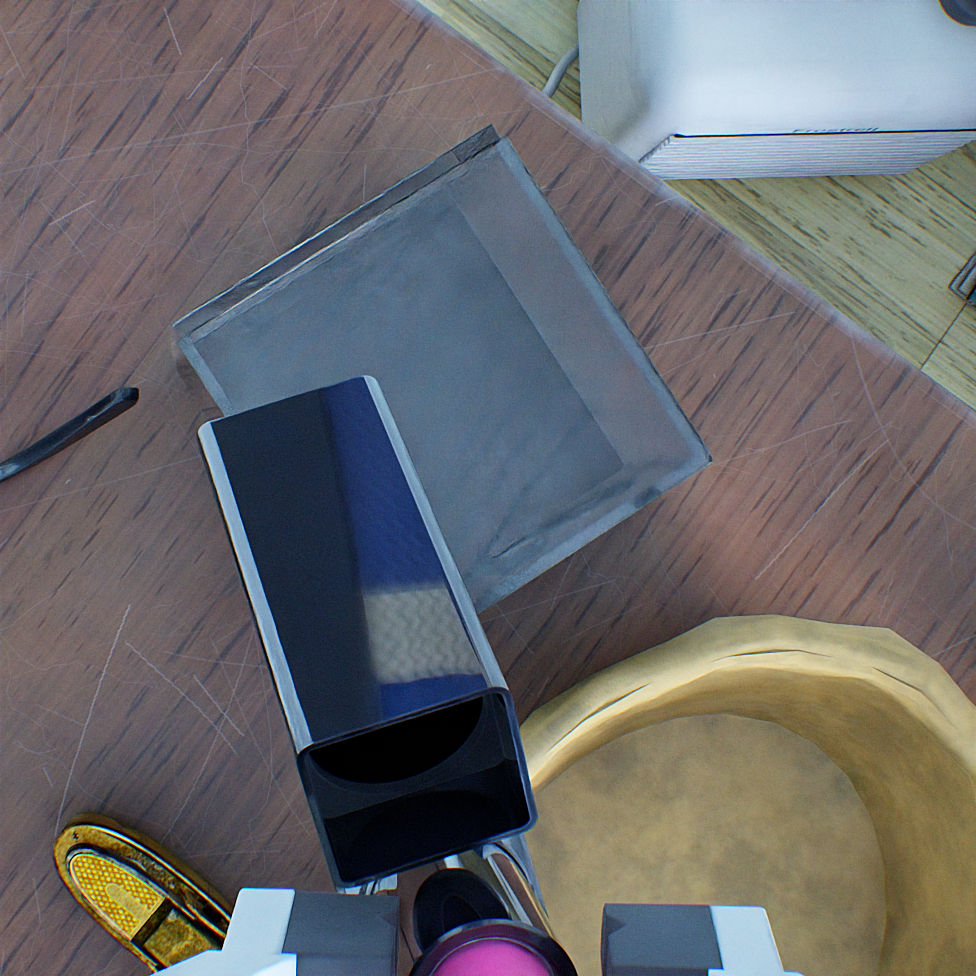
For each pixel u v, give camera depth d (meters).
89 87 0.520
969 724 0.482
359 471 0.241
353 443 0.244
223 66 0.524
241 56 0.524
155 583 0.517
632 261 0.532
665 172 1.353
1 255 0.516
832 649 0.479
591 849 0.516
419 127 0.528
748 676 0.495
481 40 1.406
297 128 0.525
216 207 0.522
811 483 0.534
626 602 0.528
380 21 0.528
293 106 0.525
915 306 1.427
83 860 0.472
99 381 0.517
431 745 0.237
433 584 0.226
